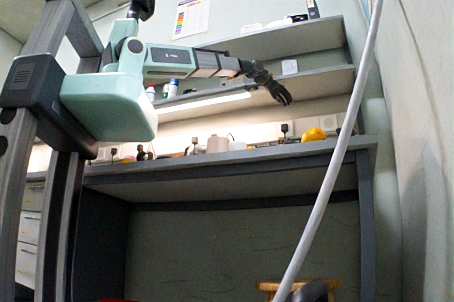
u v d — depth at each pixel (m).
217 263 1.545
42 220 0.948
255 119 1.719
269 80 1.378
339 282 0.885
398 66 0.947
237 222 1.587
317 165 0.905
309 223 0.586
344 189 1.341
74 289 1.277
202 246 1.613
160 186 1.368
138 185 1.375
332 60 1.698
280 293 0.554
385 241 1.257
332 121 1.493
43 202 0.973
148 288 1.640
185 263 1.613
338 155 0.610
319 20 1.500
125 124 0.980
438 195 0.615
